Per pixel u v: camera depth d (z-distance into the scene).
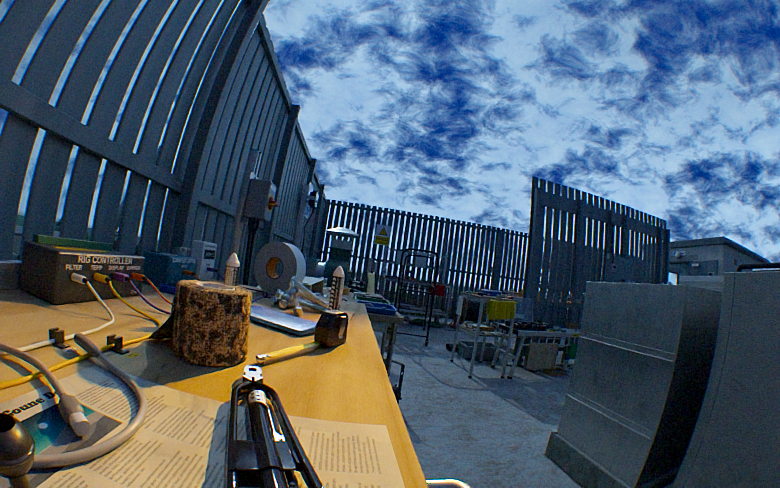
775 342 0.401
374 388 0.287
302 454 0.134
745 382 0.473
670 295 0.859
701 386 0.799
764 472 0.273
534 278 3.433
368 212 6.181
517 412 1.930
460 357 3.490
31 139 0.309
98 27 0.381
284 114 2.204
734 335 0.563
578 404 1.234
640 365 0.934
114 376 0.164
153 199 0.842
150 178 0.771
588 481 0.959
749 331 0.507
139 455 0.101
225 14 0.929
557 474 1.118
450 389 2.366
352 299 1.470
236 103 1.344
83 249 0.328
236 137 1.452
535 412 1.924
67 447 0.075
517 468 1.207
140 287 0.449
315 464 0.146
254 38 1.279
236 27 1.061
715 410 0.552
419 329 5.140
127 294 0.409
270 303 0.703
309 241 4.696
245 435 0.158
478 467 1.230
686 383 0.780
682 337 0.779
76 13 0.296
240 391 0.203
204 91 1.001
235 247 1.081
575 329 3.189
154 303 0.427
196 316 0.247
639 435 0.819
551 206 3.492
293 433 0.154
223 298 0.260
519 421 1.776
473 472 1.186
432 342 4.197
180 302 0.250
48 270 0.239
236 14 1.014
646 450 0.756
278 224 2.669
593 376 1.190
